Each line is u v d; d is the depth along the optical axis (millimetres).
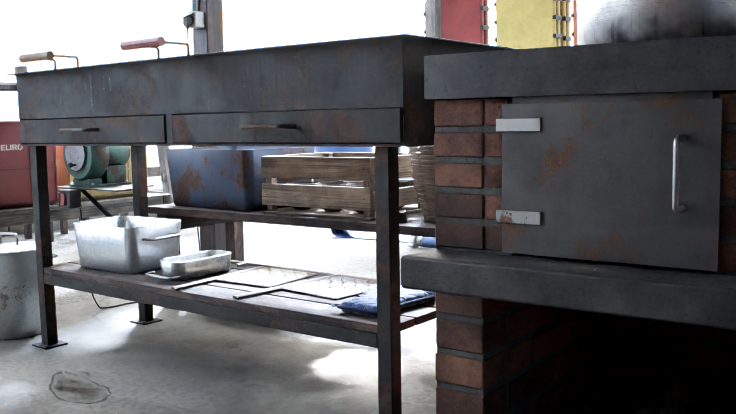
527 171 1411
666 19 1413
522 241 1430
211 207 2747
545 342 1721
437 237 1546
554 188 1384
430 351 2293
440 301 1555
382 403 1645
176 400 1914
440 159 1530
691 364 1842
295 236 4673
